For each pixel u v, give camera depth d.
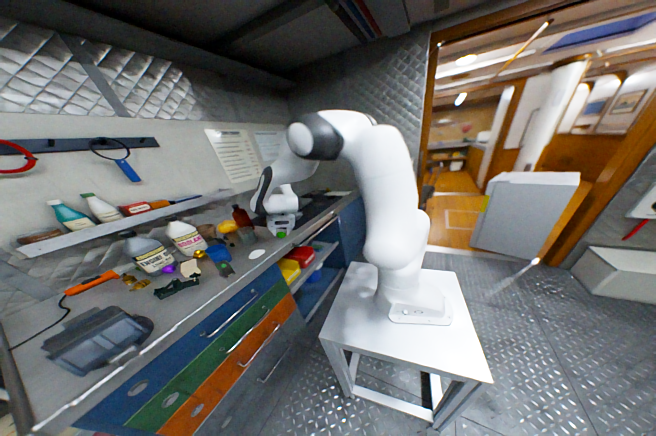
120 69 0.755
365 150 0.325
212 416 0.641
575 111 3.886
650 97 2.493
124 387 0.427
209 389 0.617
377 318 0.553
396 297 0.514
